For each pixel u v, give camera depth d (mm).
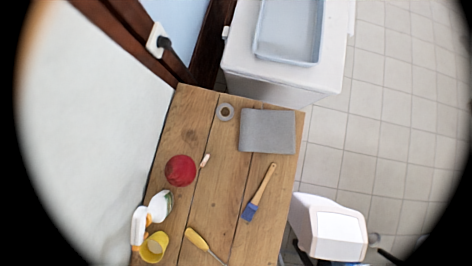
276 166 691
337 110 1610
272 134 696
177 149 692
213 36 1347
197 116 720
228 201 660
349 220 1015
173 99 731
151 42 493
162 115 694
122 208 527
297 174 1491
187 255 615
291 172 688
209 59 1387
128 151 512
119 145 464
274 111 718
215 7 1220
